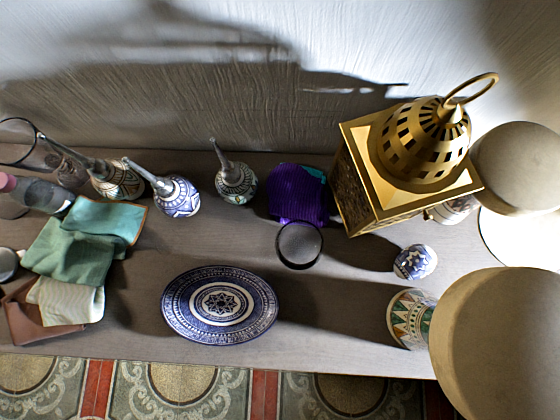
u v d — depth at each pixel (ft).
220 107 1.565
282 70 1.263
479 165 1.271
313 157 2.039
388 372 1.718
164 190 1.584
